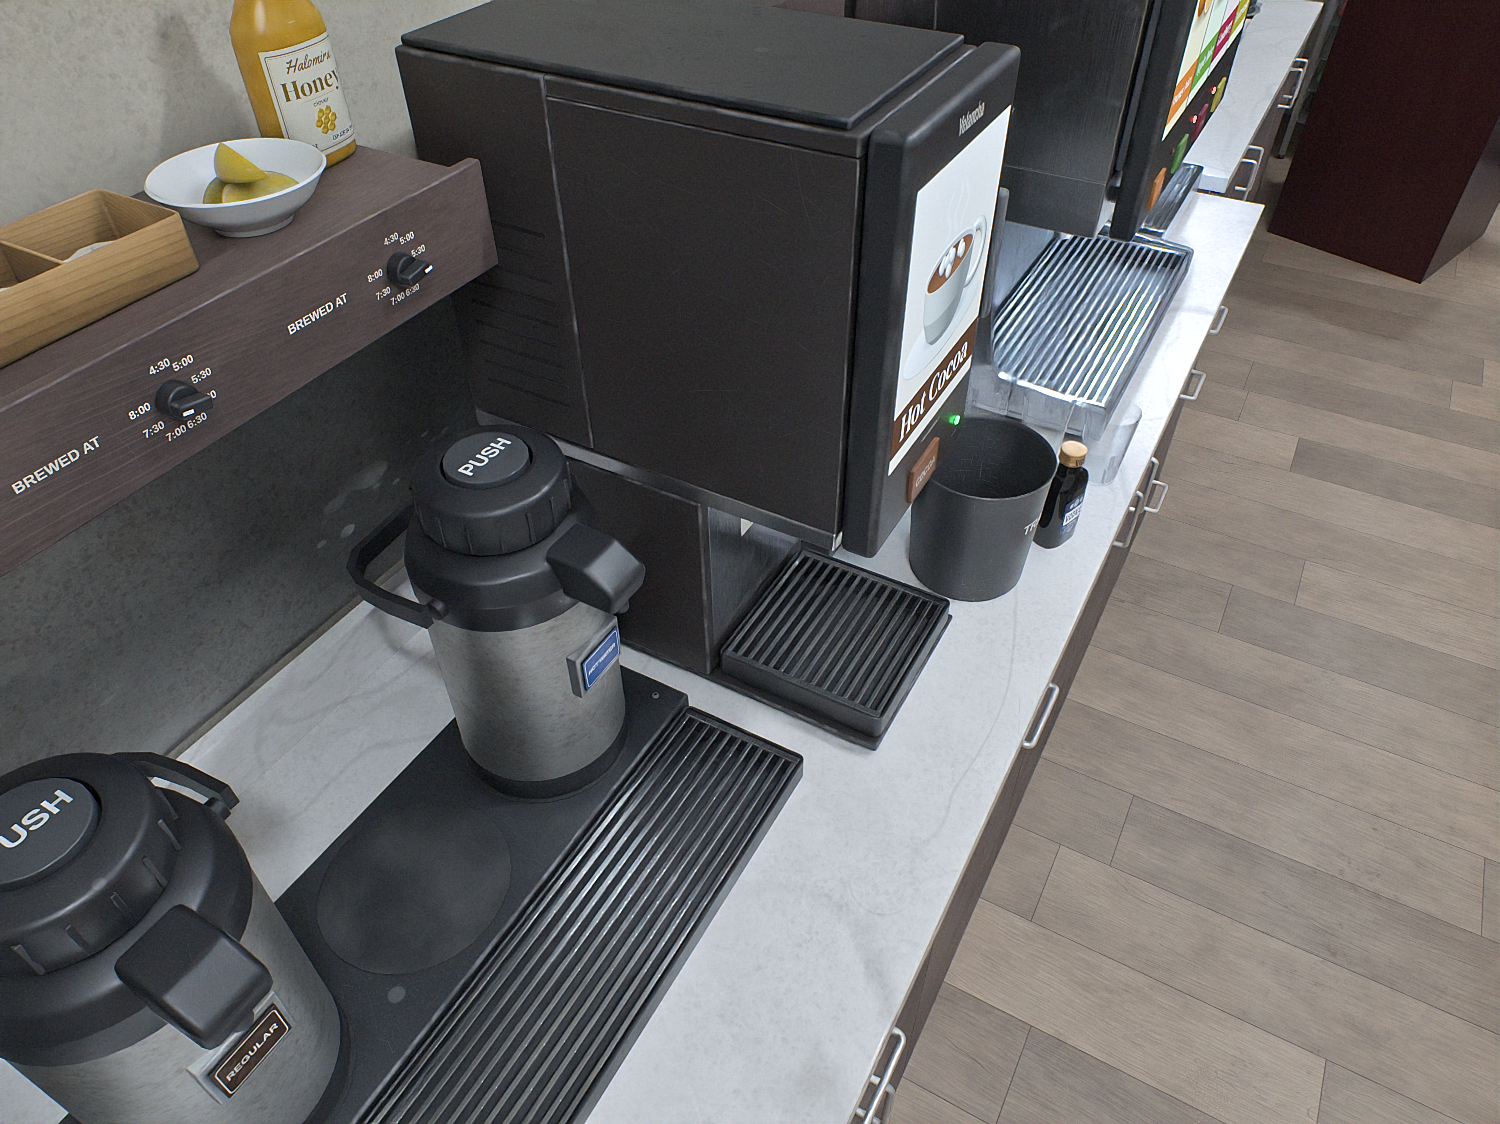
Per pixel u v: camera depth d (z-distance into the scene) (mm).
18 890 548
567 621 865
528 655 865
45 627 835
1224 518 2678
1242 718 2194
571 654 890
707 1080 840
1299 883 1909
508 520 793
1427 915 1861
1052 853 1959
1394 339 3327
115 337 626
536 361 960
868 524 875
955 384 947
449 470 809
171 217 658
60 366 602
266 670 1061
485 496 793
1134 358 1554
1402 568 2534
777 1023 874
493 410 1038
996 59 767
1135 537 2625
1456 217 3476
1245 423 2990
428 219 771
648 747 1049
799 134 690
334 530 1081
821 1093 832
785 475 889
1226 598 2461
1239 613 2424
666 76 737
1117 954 1811
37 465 575
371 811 992
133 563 886
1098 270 1744
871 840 1003
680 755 1076
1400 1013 1731
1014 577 1238
